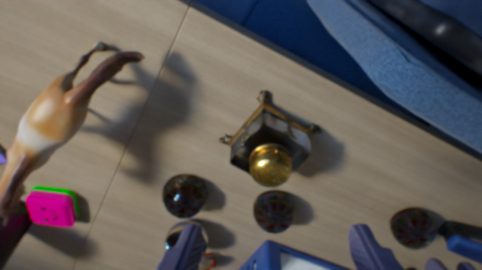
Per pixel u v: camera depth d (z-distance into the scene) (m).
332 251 0.664
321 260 0.671
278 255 0.625
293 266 0.680
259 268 0.615
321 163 0.538
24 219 0.588
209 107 0.484
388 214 0.601
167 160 0.542
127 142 0.523
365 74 0.762
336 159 0.533
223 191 0.578
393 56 0.212
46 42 0.435
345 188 0.567
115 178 0.567
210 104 0.481
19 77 0.464
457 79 0.226
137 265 0.705
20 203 0.606
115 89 0.471
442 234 0.613
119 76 0.460
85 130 0.512
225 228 0.632
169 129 0.507
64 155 0.541
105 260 0.698
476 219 0.603
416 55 0.218
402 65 0.207
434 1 1.119
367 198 0.580
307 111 0.484
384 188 0.565
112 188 0.580
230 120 0.496
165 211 0.610
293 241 0.649
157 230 0.640
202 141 0.519
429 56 0.252
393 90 0.212
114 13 0.412
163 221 0.625
